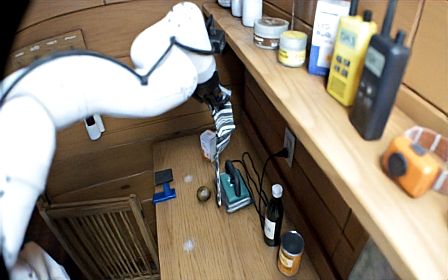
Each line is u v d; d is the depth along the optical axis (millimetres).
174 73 370
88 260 1433
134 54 408
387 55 261
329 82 407
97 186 1239
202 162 1138
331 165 297
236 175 907
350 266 595
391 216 239
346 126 351
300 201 849
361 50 336
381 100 288
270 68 490
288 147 847
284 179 945
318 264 761
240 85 1240
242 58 566
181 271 772
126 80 324
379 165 293
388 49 258
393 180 275
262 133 1109
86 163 1145
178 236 861
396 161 260
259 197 986
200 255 813
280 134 912
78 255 1361
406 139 261
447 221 234
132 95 335
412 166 243
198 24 415
